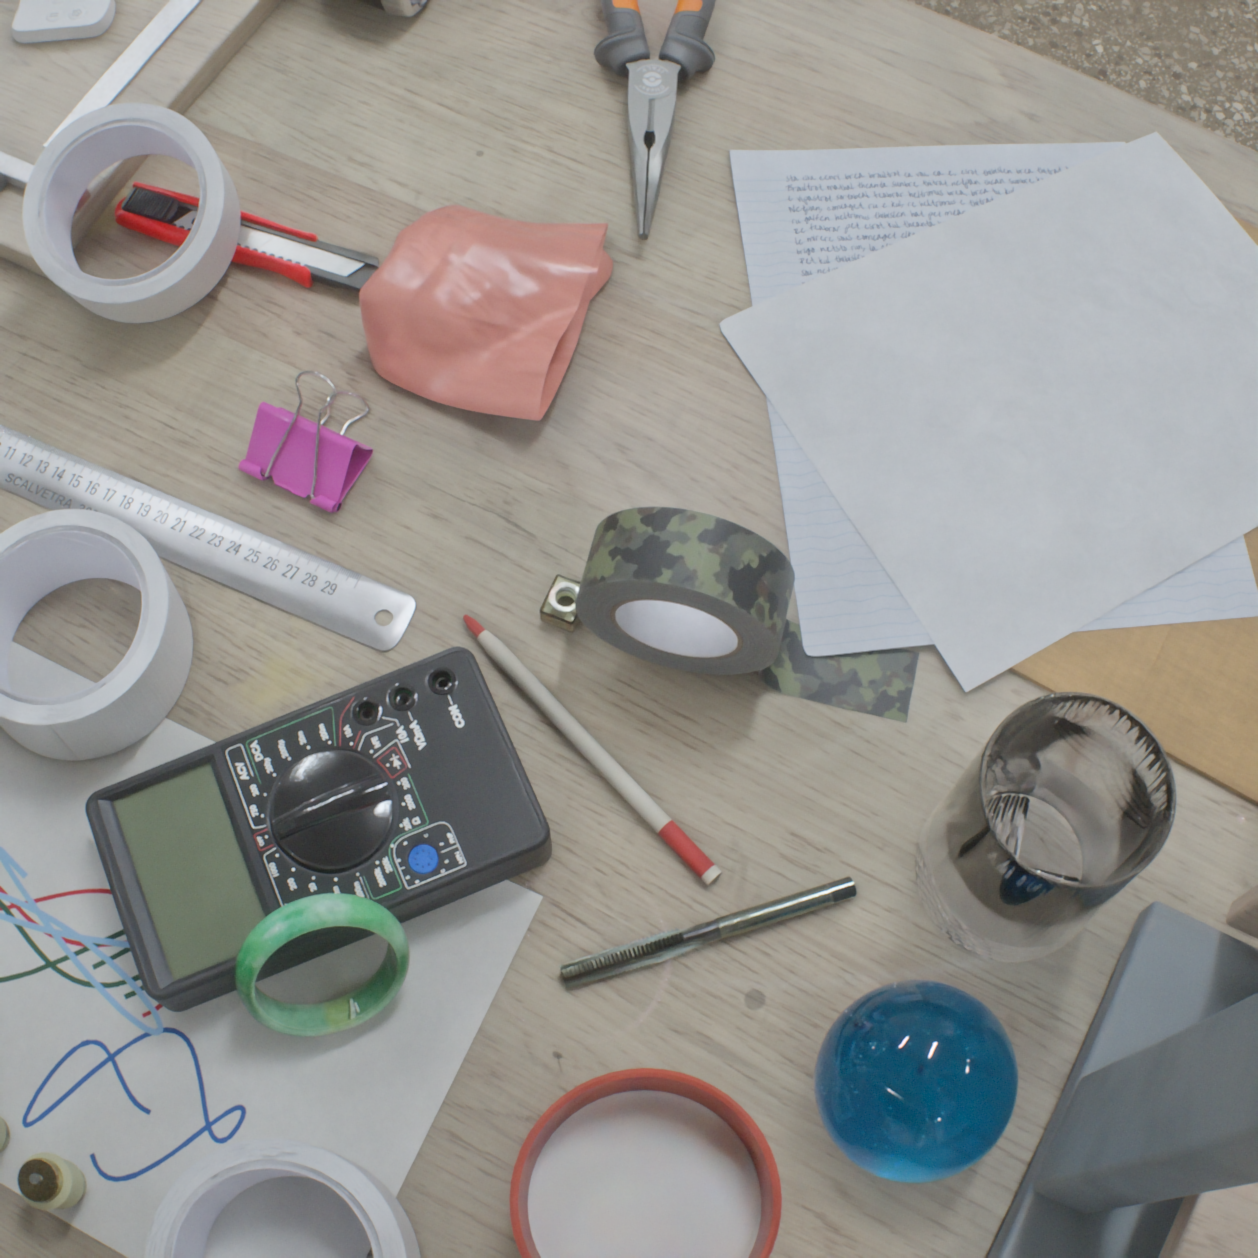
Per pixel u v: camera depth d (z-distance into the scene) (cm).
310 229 78.1
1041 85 82.3
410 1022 63.1
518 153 80.0
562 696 68.6
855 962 64.2
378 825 62.9
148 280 71.5
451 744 64.5
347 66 82.4
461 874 62.4
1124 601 69.9
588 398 74.3
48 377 74.8
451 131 80.6
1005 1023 63.2
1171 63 200.0
